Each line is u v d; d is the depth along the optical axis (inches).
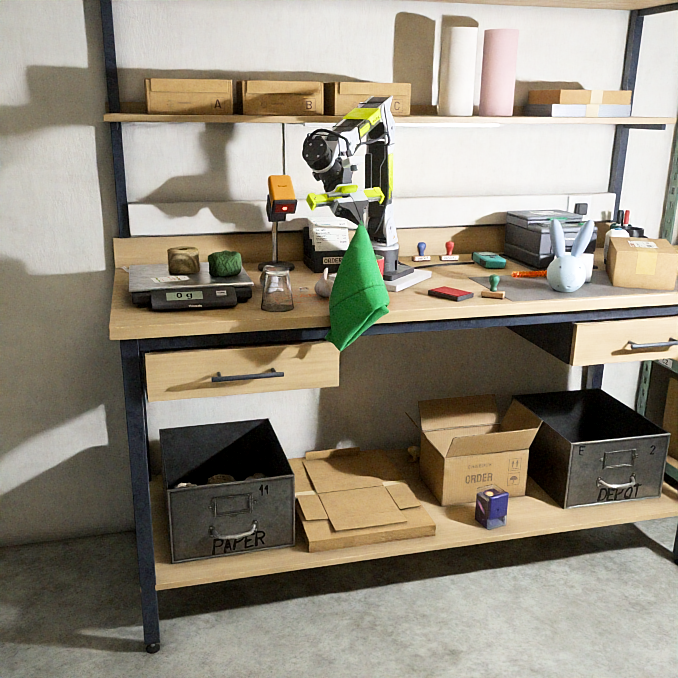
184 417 95.70
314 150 65.58
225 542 78.63
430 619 82.22
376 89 80.97
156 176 85.98
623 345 79.04
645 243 83.41
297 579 88.81
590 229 75.93
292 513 79.76
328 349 70.63
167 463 90.43
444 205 93.90
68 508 95.45
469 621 81.98
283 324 68.24
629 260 79.28
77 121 82.18
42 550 94.05
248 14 83.29
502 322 75.54
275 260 87.75
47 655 76.40
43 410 90.84
